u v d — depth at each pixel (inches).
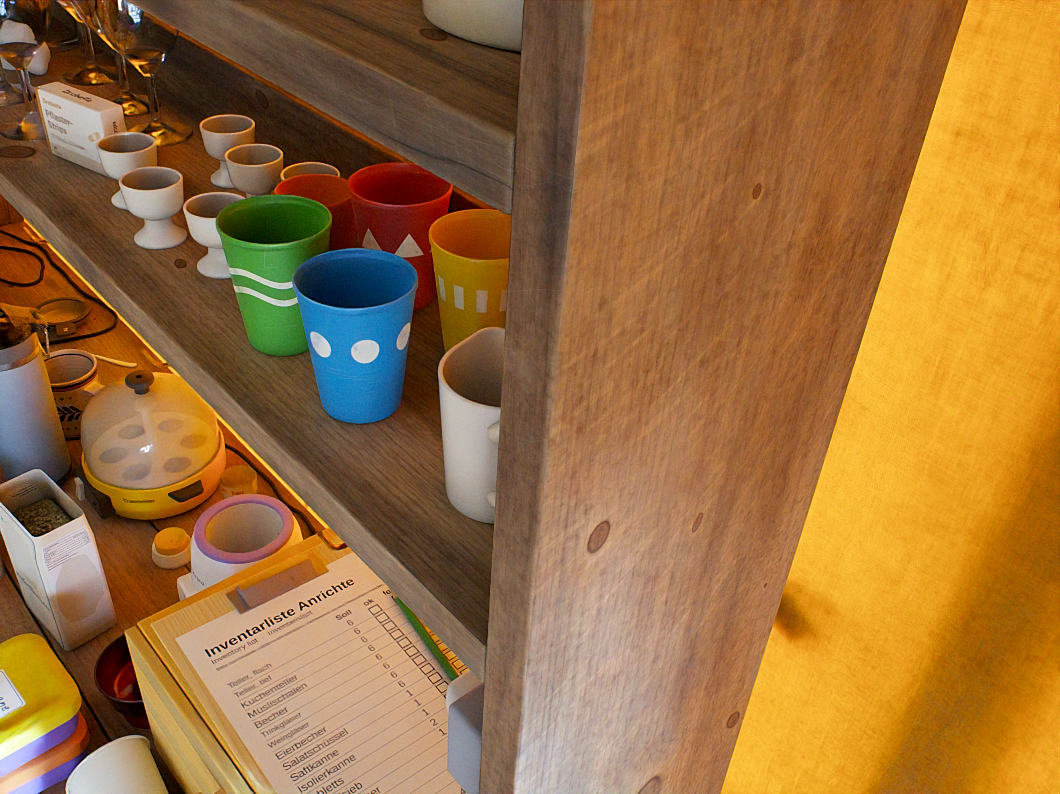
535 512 15.79
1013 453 22.04
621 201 13.18
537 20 11.79
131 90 41.93
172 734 33.96
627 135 12.60
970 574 24.06
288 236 26.76
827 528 27.00
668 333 15.61
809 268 17.81
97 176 34.84
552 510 15.84
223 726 30.93
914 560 25.13
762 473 20.93
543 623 17.51
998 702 24.79
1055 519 21.85
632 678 21.57
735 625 24.44
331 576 36.31
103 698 40.29
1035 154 19.32
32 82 41.97
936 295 22.01
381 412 24.22
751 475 20.58
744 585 23.49
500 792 20.84
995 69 19.40
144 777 34.97
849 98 15.87
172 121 39.41
